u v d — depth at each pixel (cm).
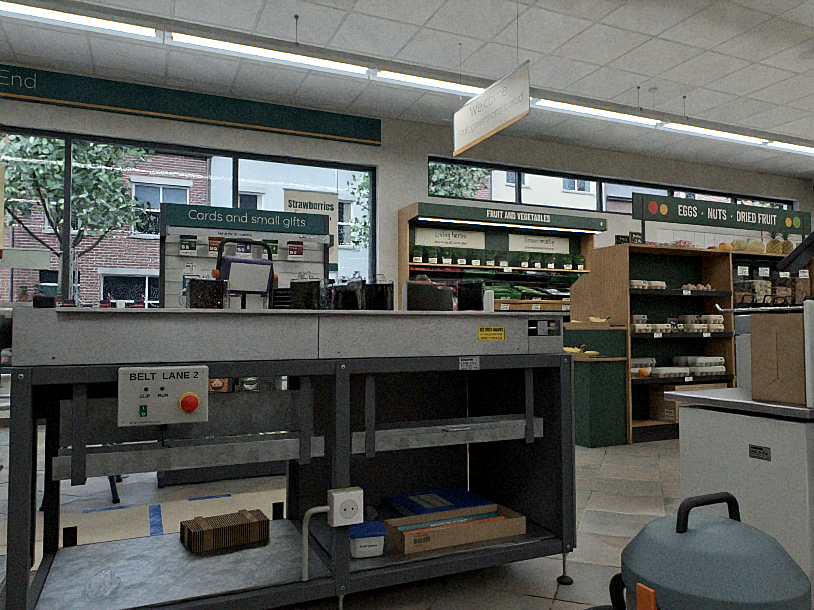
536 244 753.3
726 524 116.8
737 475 189.3
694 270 501.9
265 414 175.0
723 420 194.1
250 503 288.6
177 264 352.8
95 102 561.2
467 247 713.5
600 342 436.6
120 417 140.7
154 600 152.4
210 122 602.0
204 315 157.6
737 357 233.5
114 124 568.2
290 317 166.7
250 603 156.3
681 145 786.6
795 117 684.0
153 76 566.7
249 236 356.1
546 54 525.9
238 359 160.6
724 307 484.9
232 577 166.4
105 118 565.4
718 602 102.7
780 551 110.3
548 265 741.4
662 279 487.1
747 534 112.6
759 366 188.3
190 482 330.3
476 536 193.6
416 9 450.1
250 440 172.8
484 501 225.1
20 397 137.6
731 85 593.3
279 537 198.3
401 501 225.5
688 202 465.3
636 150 808.0
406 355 180.2
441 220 653.8
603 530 248.8
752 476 184.7
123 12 406.4
